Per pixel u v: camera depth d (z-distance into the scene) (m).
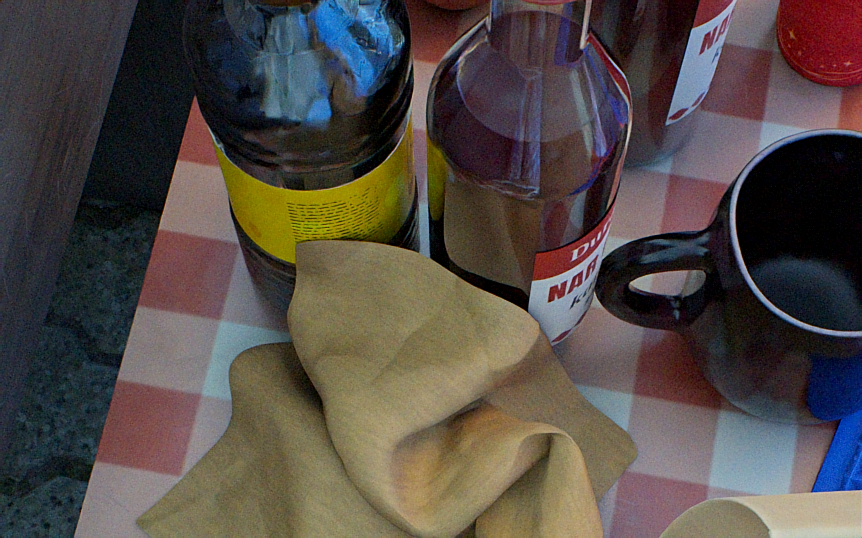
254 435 0.519
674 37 0.491
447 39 0.587
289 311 0.506
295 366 0.528
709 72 0.527
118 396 0.541
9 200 0.471
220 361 0.546
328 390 0.477
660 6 0.473
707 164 0.576
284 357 0.526
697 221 0.570
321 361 0.488
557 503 0.472
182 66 1.125
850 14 0.534
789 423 0.527
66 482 1.300
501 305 0.466
